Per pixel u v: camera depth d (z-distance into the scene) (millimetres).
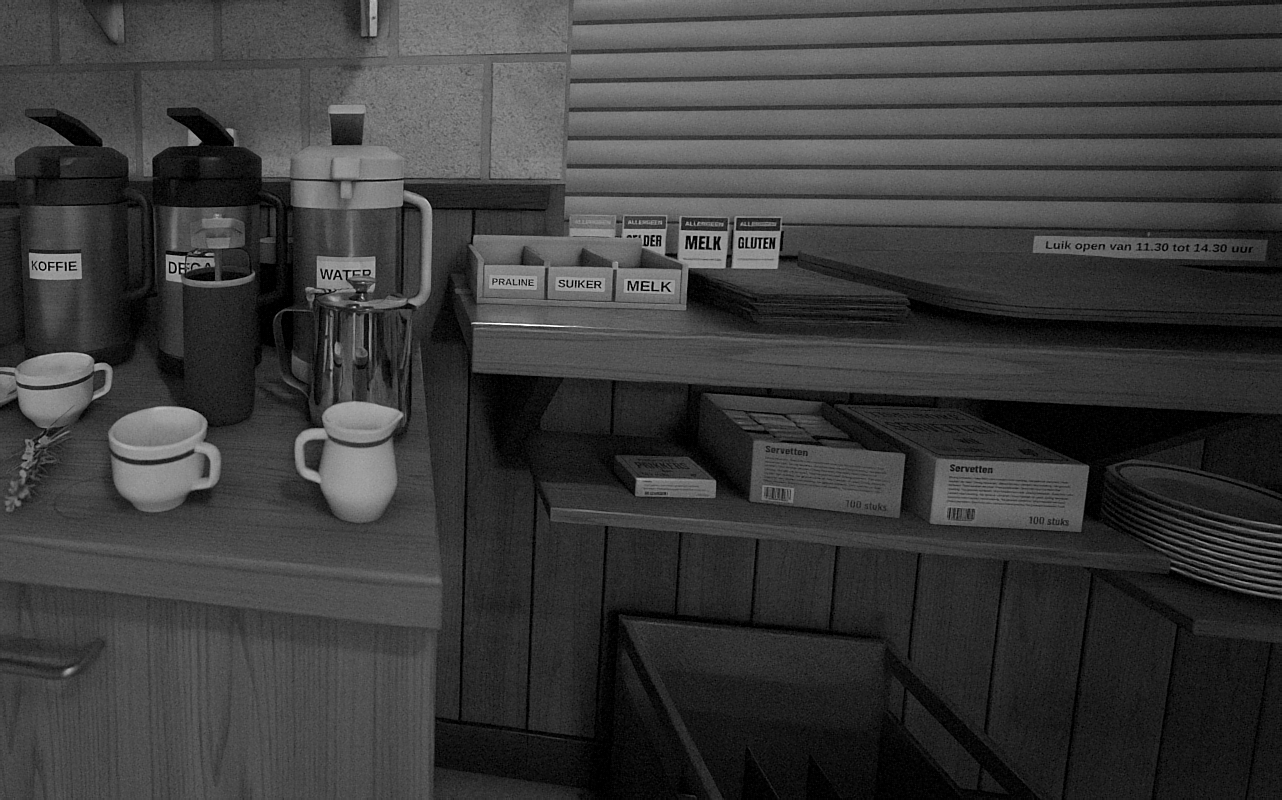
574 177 1181
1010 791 741
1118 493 798
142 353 900
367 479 471
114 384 777
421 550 449
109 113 1074
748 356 645
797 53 1105
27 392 633
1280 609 700
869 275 826
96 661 493
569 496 807
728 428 855
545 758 1051
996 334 658
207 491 528
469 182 995
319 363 627
